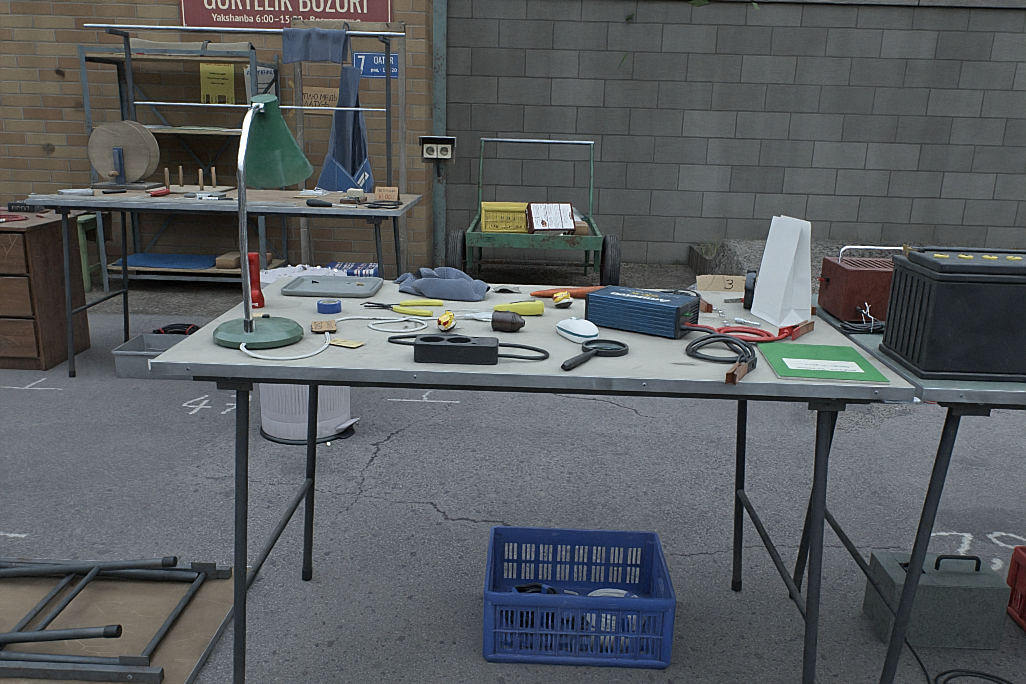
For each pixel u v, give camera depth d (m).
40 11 5.188
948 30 6.147
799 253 1.641
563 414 3.287
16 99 5.333
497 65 6.294
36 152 5.418
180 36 5.205
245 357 1.353
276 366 1.318
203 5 5.145
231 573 2.064
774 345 1.494
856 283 1.671
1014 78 6.223
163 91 5.296
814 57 6.220
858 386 1.302
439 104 3.750
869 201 6.489
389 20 5.139
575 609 1.757
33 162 5.436
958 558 1.898
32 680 1.676
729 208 6.531
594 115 6.372
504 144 6.446
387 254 5.535
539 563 2.046
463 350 1.344
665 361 1.398
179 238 5.543
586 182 6.507
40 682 1.671
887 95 6.278
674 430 3.154
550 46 6.248
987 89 6.248
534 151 6.455
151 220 5.516
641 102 6.338
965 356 1.332
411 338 1.493
